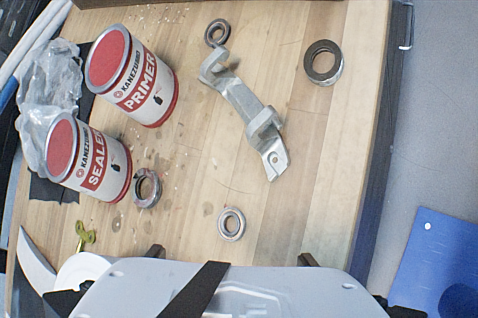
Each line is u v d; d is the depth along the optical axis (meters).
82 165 0.317
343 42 0.365
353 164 0.317
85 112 0.456
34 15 1.116
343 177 0.315
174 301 0.073
